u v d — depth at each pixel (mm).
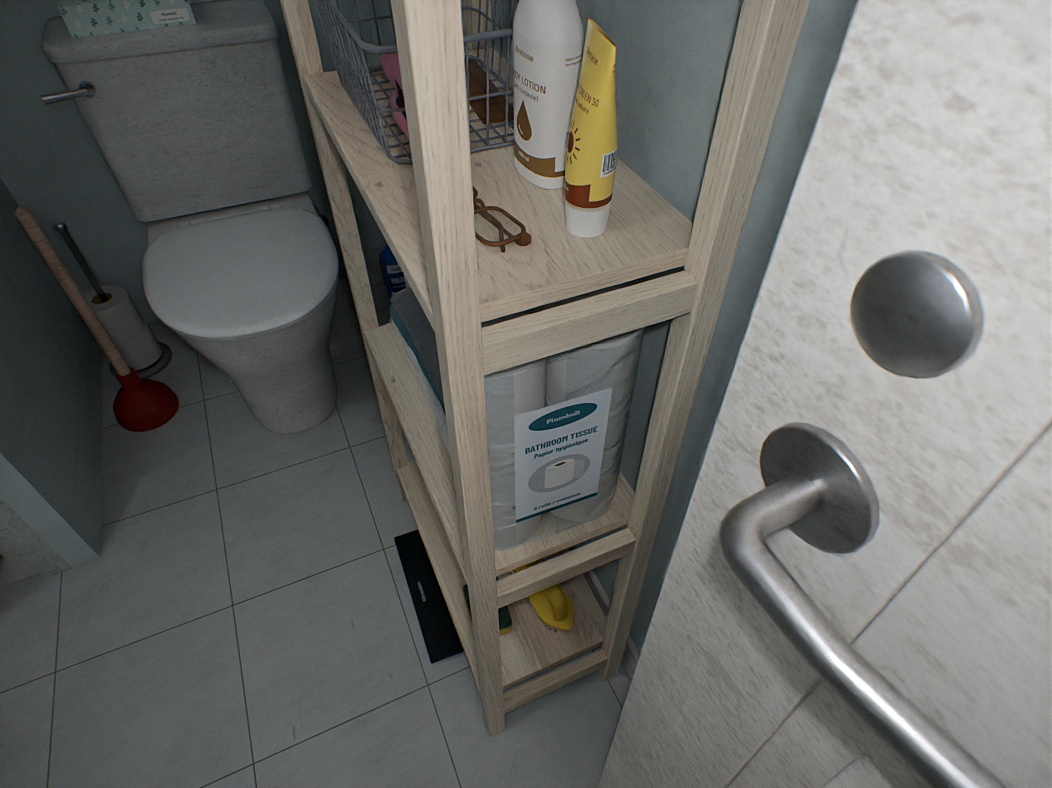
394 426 1257
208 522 1397
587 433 680
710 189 482
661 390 643
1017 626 231
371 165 629
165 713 1134
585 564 808
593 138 477
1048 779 243
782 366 289
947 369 214
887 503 262
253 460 1513
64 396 1420
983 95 183
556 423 647
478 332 460
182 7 1274
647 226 555
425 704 1142
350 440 1555
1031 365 195
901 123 205
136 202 1442
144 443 1548
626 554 839
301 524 1394
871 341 233
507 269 512
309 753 1089
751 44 406
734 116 437
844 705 347
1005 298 195
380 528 1387
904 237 217
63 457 1316
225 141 1429
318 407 1548
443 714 1130
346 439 1557
